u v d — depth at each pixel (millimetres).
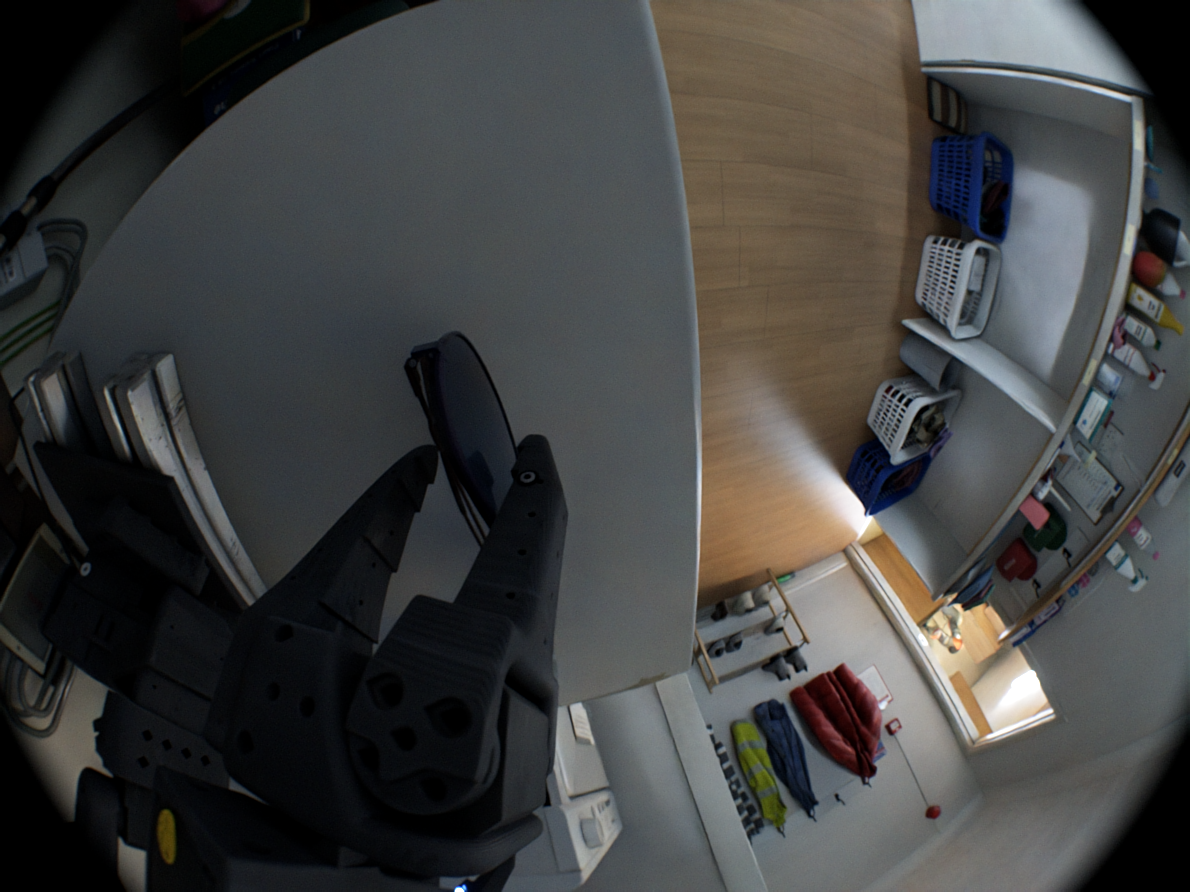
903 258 1029
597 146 84
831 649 1975
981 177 565
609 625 266
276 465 119
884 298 1133
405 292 98
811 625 2150
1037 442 853
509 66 63
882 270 1051
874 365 1346
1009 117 404
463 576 188
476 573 65
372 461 131
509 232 96
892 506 1696
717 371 1185
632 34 61
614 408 144
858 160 771
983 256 868
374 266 90
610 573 217
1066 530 682
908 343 1266
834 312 1132
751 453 1480
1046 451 623
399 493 90
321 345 99
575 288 111
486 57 60
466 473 74
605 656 311
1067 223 413
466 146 76
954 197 734
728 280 989
